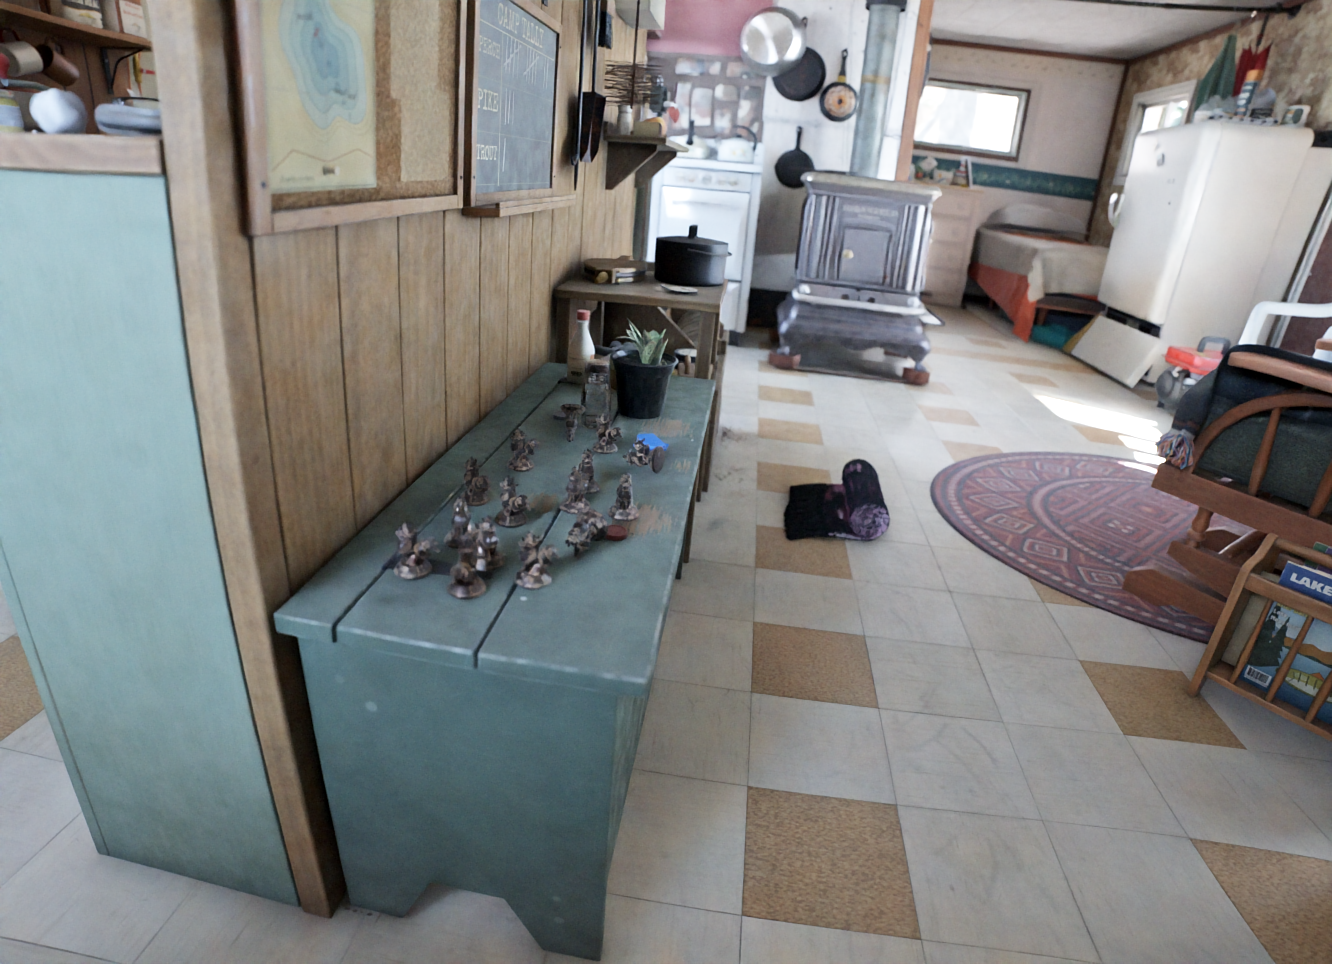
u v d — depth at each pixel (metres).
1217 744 1.202
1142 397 3.621
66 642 0.718
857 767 1.131
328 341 0.703
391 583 0.718
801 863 0.955
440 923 0.833
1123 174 5.476
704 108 3.934
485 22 0.934
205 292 0.535
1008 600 1.637
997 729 1.225
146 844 0.834
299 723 0.721
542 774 0.699
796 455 2.416
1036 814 1.045
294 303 0.636
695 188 3.541
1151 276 3.745
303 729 0.730
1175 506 2.232
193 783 0.770
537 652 0.636
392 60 0.715
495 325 1.200
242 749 0.731
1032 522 2.040
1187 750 1.185
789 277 4.211
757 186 3.486
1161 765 1.149
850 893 0.912
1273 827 1.035
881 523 1.858
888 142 3.854
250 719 0.711
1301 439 1.359
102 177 0.518
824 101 3.784
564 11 1.313
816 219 3.354
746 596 1.594
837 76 3.757
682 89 3.915
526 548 0.722
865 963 0.819
